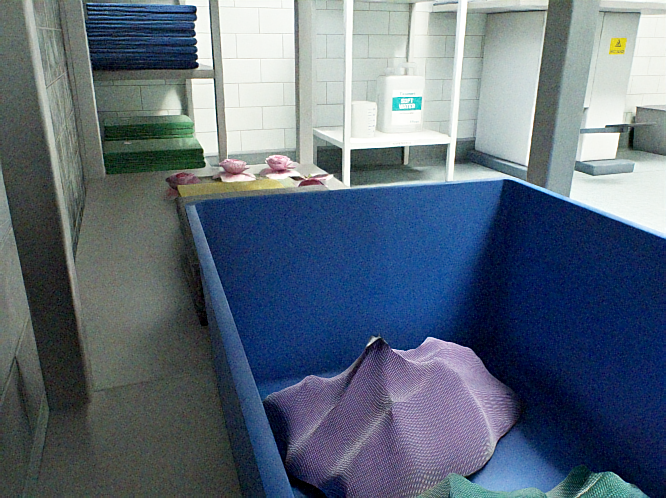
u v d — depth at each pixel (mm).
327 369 603
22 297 599
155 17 1531
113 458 487
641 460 460
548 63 642
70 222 1127
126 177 1456
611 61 2507
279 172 1471
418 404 455
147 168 1655
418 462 432
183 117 2001
